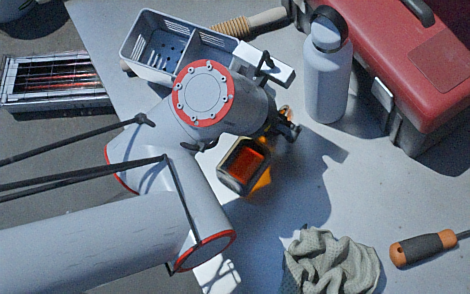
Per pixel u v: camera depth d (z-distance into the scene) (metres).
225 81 0.662
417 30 0.848
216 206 0.654
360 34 0.852
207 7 1.114
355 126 0.965
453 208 0.885
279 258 0.862
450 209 0.884
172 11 1.114
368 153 0.939
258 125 0.768
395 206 0.892
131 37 0.914
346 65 0.817
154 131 0.680
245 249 0.872
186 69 0.681
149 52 1.017
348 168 0.928
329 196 0.906
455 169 0.916
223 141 0.966
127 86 1.033
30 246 0.510
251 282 0.847
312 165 0.934
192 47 0.952
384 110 0.892
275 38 1.067
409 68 0.816
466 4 0.867
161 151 0.674
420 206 0.889
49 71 2.009
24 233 0.519
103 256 0.548
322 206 0.899
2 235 0.510
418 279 0.835
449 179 0.909
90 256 0.539
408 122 0.840
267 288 0.841
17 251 0.501
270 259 0.862
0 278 0.481
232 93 0.657
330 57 0.802
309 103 0.933
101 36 1.093
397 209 0.889
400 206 0.891
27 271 0.497
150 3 1.127
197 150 0.680
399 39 0.842
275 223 0.889
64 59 1.987
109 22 1.109
